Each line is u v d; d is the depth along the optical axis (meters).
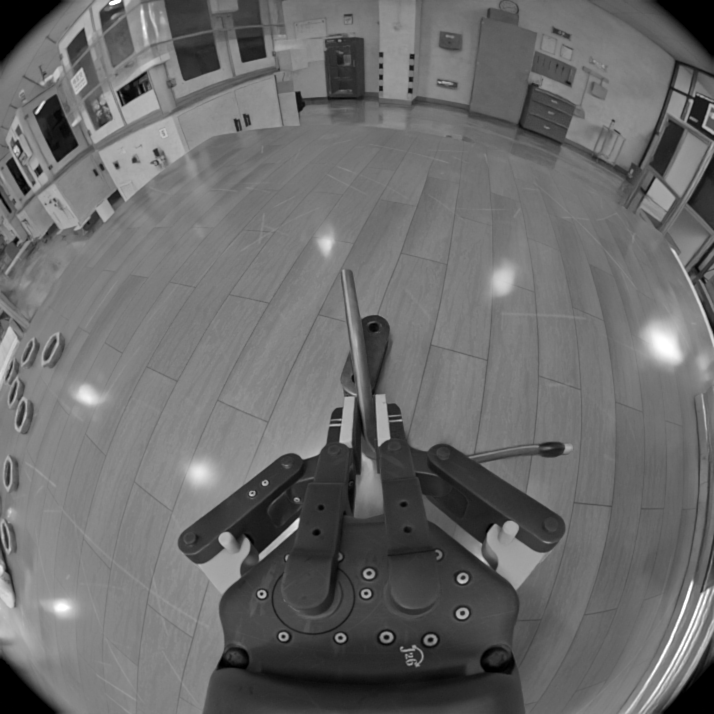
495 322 0.230
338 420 0.132
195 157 0.484
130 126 0.824
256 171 0.389
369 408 0.136
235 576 0.063
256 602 0.051
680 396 0.181
